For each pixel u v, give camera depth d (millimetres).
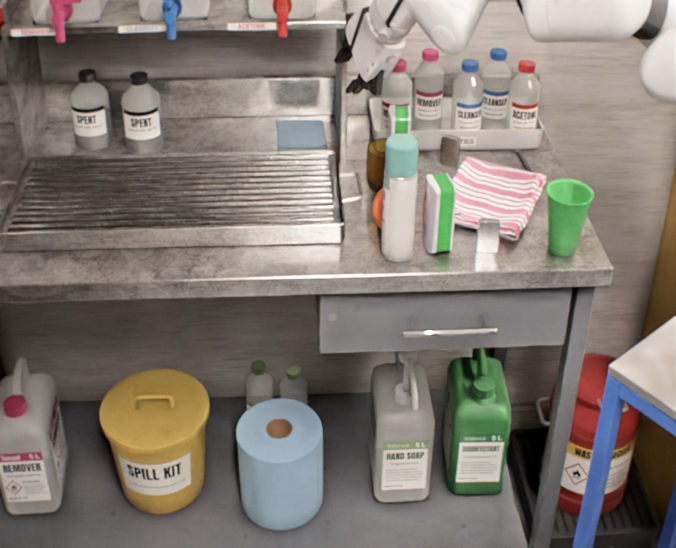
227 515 2124
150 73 2022
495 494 2193
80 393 2431
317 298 1732
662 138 2198
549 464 1898
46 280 1567
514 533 2100
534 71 1924
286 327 2379
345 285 1609
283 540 2072
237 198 1735
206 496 2167
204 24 1738
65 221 1660
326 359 2438
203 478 2182
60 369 2389
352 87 1655
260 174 1807
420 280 1616
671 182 2259
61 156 1833
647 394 1379
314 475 2067
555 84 2110
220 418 2374
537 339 1730
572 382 1795
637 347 1458
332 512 2140
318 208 1712
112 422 2045
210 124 2037
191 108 2049
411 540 2080
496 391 2106
